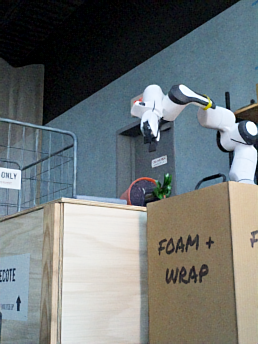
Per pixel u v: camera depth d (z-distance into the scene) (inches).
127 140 217.83
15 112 324.80
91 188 229.01
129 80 214.83
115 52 228.12
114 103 222.55
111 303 55.70
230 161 139.90
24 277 59.68
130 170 215.23
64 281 52.81
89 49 250.06
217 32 171.97
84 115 244.66
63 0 261.83
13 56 324.38
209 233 48.65
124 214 59.37
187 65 183.15
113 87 225.23
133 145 218.35
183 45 186.80
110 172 217.24
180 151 179.61
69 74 265.27
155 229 56.56
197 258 49.66
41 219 58.27
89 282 54.59
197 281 49.21
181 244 52.15
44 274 54.17
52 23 283.83
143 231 60.54
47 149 275.24
